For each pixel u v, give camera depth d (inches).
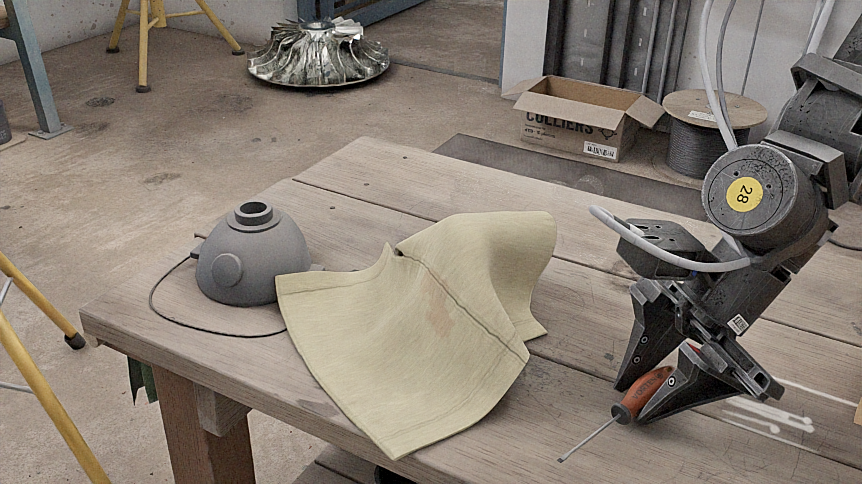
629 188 83.90
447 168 40.29
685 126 84.30
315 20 114.91
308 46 105.88
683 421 25.06
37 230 74.58
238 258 29.55
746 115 83.33
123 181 83.44
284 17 118.70
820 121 22.25
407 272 28.82
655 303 25.04
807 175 21.27
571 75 99.95
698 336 23.99
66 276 68.12
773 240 21.09
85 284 67.15
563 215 36.33
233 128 95.84
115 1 127.61
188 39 125.48
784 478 23.13
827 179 21.28
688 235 22.64
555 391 26.15
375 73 109.27
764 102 90.09
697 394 24.13
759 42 87.63
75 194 80.79
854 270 32.80
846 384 26.72
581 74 99.24
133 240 73.36
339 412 25.12
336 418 24.89
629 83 96.71
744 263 21.80
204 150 90.35
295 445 51.89
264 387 26.05
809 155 21.43
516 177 39.56
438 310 26.34
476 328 25.45
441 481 23.44
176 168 86.29
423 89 108.38
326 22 112.09
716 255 23.52
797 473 23.31
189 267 32.07
